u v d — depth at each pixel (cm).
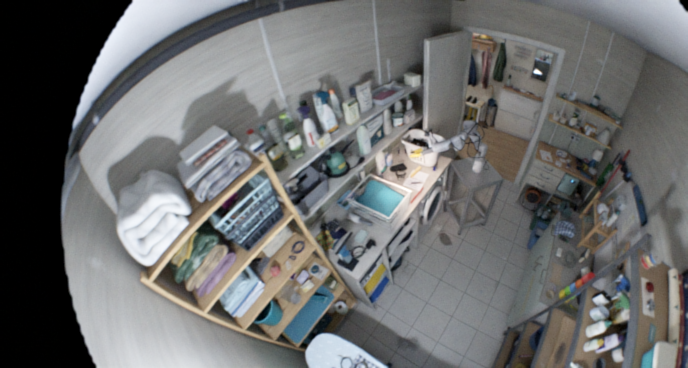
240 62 74.7
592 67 157.0
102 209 32.7
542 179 249.6
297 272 154.2
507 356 170.0
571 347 76.5
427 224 262.9
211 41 56.7
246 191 104.5
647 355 34.3
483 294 224.0
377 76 163.2
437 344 194.7
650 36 43.0
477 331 200.0
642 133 120.1
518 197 293.6
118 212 34.1
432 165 215.8
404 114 190.3
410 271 245.0
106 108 21.4
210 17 49.1
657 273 52.8
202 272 71.8
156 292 48.4
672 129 76.0
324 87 126.8
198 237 68.9
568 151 241.0
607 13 54.0
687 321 33.5
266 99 97.5
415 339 198.7
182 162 64.0
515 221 282.0
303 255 125.1
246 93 85.9
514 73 342.2
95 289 15.3
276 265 120.7
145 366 20.5
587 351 71.7
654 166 97.8
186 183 55.3
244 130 94.6
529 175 257.9
